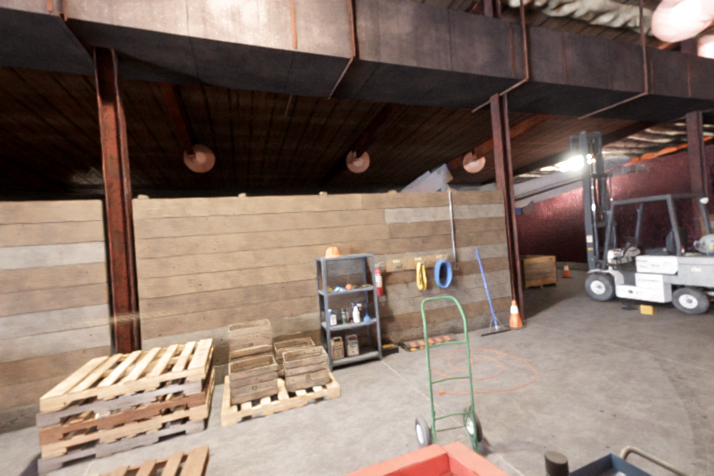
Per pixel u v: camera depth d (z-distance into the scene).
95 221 3.806
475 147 15.383
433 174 10.750
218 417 3.390
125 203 3.991
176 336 4.048
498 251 5.856
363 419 3.129
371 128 11.674
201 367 3.165
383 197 5.098
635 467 1.200
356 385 3.856
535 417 2.969
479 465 0.672
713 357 3.981
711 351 4.153
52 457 2.785
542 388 3.478
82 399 2.951
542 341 4.862
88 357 3.740
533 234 17.972
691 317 5.542
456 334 5.468
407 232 5.226
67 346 3.681
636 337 4.780
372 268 4.552
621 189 16.650
